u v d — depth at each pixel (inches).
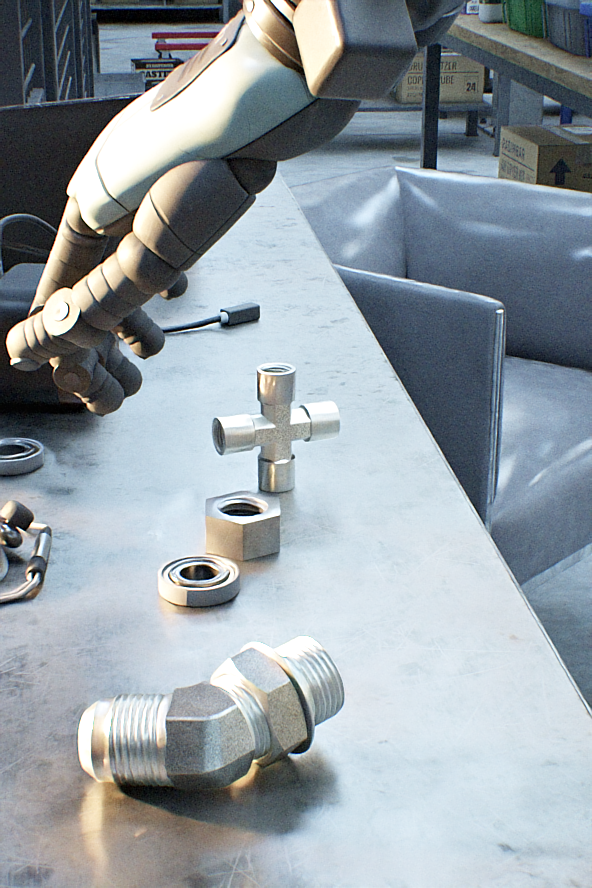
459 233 97.60
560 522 81.06
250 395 30.72
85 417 29.45
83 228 19.89
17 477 26.48
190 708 16.97
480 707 19.11
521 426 83.38
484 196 98.44
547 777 17.61
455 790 17.36
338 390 31.02
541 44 147.50
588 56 131.81
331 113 18.51
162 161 18.95
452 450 74.94
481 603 21.86
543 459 81.37
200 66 18.82
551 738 18.42
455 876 15.86
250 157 18.76
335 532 24.25
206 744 16.75
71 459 27.31
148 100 19.87
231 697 17.18
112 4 529.98
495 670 20.00
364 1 14.19
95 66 306.68
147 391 30.96
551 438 83.15
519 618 21.42
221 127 18.50
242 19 18.87
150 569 22.94
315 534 24.17
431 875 15.87
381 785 17.45
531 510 78.79
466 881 15.78
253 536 23.17
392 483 26.23
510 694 19.41
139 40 474.57
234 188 18.91
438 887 15.68
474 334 72.21
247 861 16.10
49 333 20.08
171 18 551.32
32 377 29.21
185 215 18.97
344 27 13.99
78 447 27.89
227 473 26.66
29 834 16.55
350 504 25.34
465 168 262.55
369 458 27.36
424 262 99.00
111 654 20.41
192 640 20.79
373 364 32.70
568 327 93.68
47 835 16.53
